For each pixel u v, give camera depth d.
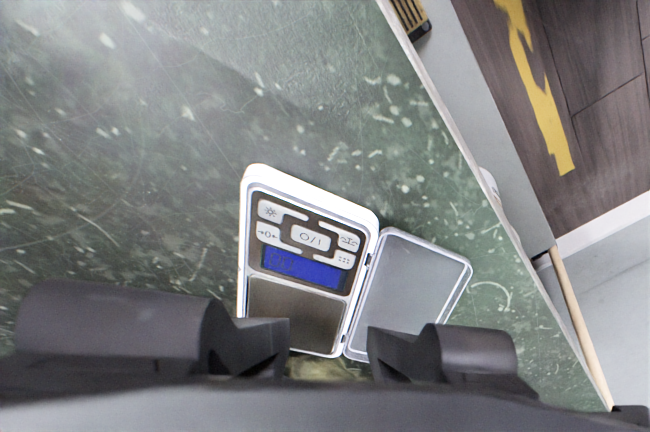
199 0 0.135
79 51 0.139
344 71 0.158
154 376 0.053
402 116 0.175
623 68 0.815
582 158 0.956
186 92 0.154
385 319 0.273
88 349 0.054
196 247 0.204
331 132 0.175
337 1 0.142
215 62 0.148
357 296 0.238
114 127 0.158
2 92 0.143
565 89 0.824
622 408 0.091
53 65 0.140
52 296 0.054
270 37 0.146
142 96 0.152
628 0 0.727
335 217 0.193
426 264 0.242
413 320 0.279
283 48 0.149
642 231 1.022
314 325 0.245
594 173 0.991
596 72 0.810
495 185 0.811
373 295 0.253
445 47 0.640
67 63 0.141
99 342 0.055
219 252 0.209
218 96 0.157
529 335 0.319
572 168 0.967
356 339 0.283
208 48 0.145
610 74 0.819
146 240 0.196
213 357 0.069
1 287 0.201
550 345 0.336
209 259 0.211
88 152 0.163
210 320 0.065
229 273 0.220
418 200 0.208
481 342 0.087
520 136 0.882
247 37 0.145
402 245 0.228
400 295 0.258
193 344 0.060
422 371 0.092
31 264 0.195
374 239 0.209
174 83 0.151
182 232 0.197
